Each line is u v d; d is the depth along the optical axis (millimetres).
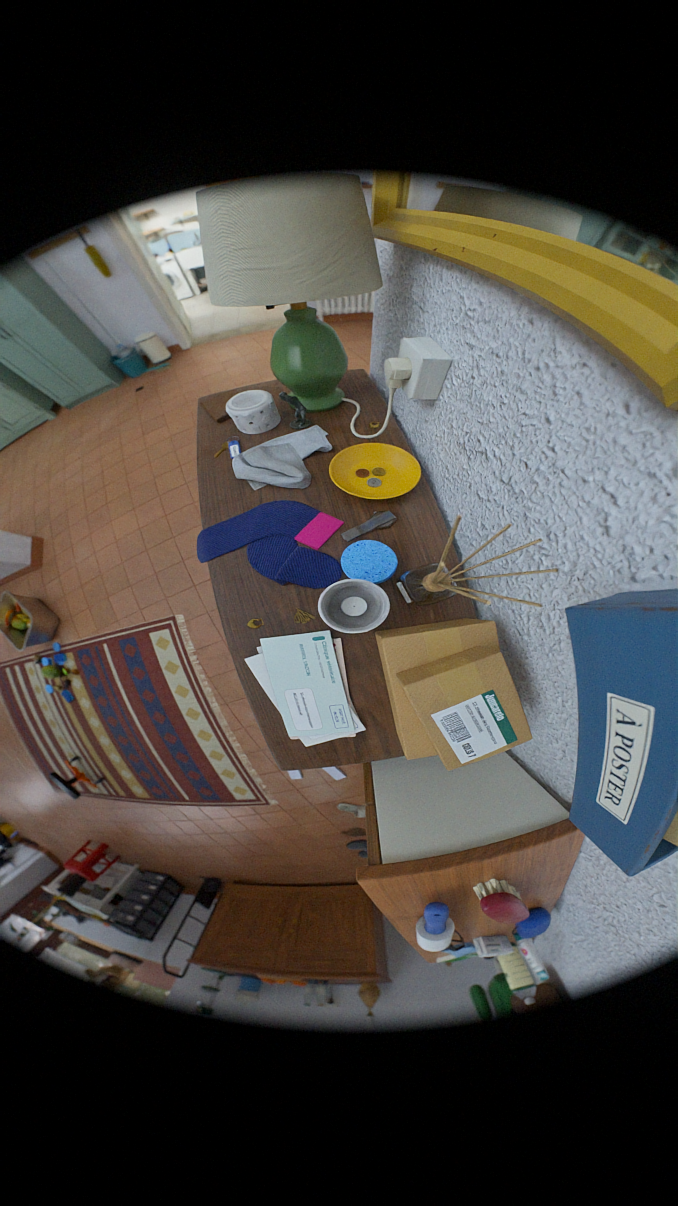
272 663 375
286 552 389
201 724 1174
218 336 1324
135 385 1290
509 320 103
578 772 136
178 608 1206
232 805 1147
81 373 965
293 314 187
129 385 1292
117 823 1118
